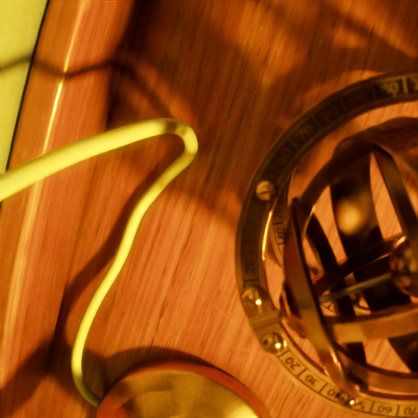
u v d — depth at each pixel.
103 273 0.287
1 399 0.256
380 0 0.222
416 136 0.133
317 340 0.138
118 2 0.220
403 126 0.141
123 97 0.262
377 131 0.144
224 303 0.274
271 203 0.165
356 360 0.167
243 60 0.243
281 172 0.162
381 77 0.148
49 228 0.243
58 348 0.308
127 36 0.245
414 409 0.169
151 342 0.290
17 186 0.134
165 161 0.264
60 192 0.241
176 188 0.266
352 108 0.153
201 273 0.273
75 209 0.266
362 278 0.201
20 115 0.213
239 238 0.170
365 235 0.201
